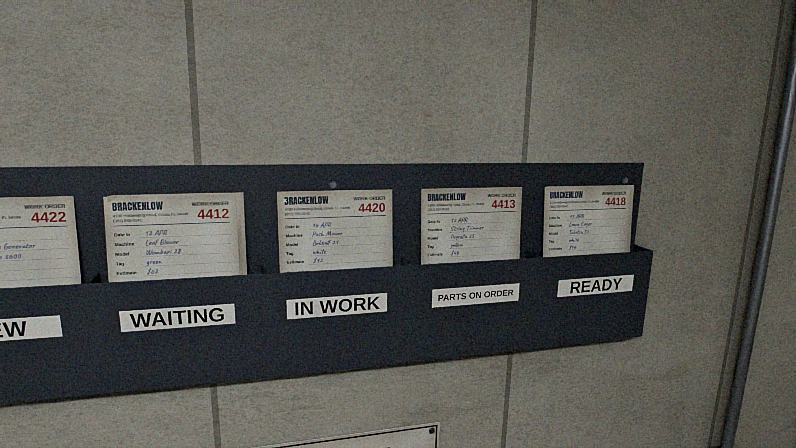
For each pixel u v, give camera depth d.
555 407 0.762
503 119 0.641
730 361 0.837
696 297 0.787
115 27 0.512
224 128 0.560
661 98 0.694
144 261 0.555
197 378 0.571
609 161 0.694
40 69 0.503
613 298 0.696
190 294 0.550
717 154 0.739
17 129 0.509
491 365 0.716
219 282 0.555
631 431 0.813
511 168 0.658
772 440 0.910
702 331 0.806
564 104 0.659
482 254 0.664
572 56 0.647
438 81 0.610
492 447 0.748
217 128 0.558
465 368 0.706
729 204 0.765
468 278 0.632
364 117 0.597
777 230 0.802
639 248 0.722
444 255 0.651
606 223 0.705
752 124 0.744
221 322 0.565
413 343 0.632
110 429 0.598
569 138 0.671
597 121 0.676
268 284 0.569
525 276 0.652
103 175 0.538
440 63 0.606
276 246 0.602
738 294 0.809
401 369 0.681
